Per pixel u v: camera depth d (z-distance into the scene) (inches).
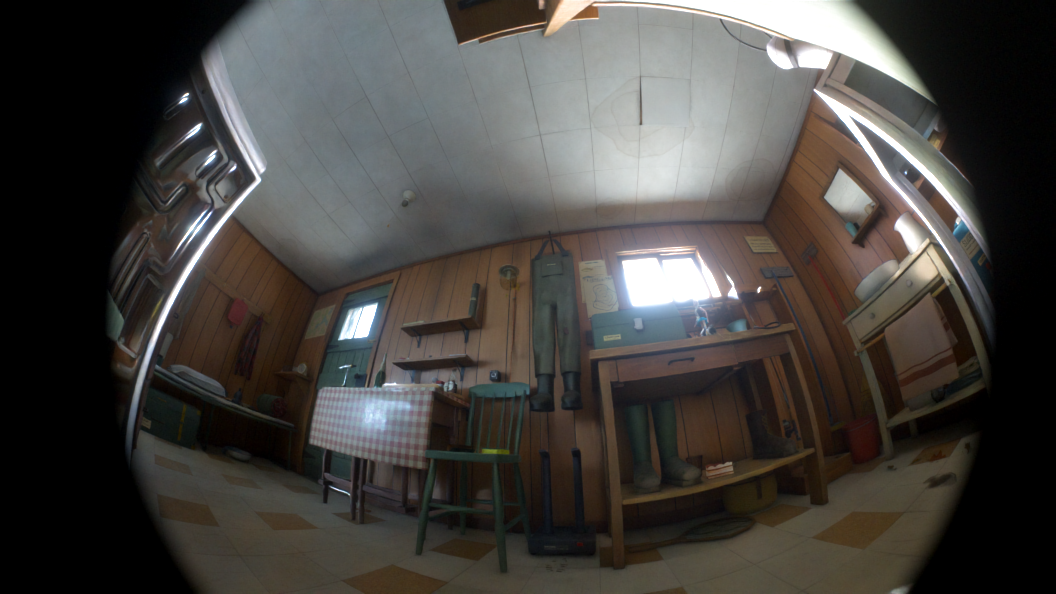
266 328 66.69
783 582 9.59
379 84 33.59
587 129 50.90
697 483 29.16
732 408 47.13
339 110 35.39
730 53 27.48
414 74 34.08
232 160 7.22
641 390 41.98
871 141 6.28
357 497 46.37
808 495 25.55
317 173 48.19
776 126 40.03
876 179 20.73
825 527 13.75
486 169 59.75
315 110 32.47
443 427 53.40
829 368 43.80
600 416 49.02
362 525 31.54
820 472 21.83
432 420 44.47
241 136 6.83
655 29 27.22
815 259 49.52
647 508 41.38
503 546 26.22
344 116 37.31
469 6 10.31
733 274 63.30
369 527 31.69
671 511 39.78
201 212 5.75
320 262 80.06
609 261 71.79
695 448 45.16
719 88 36.26
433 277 82.90
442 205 68.42
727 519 30.69
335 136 40.98
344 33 19.31
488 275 78.06
